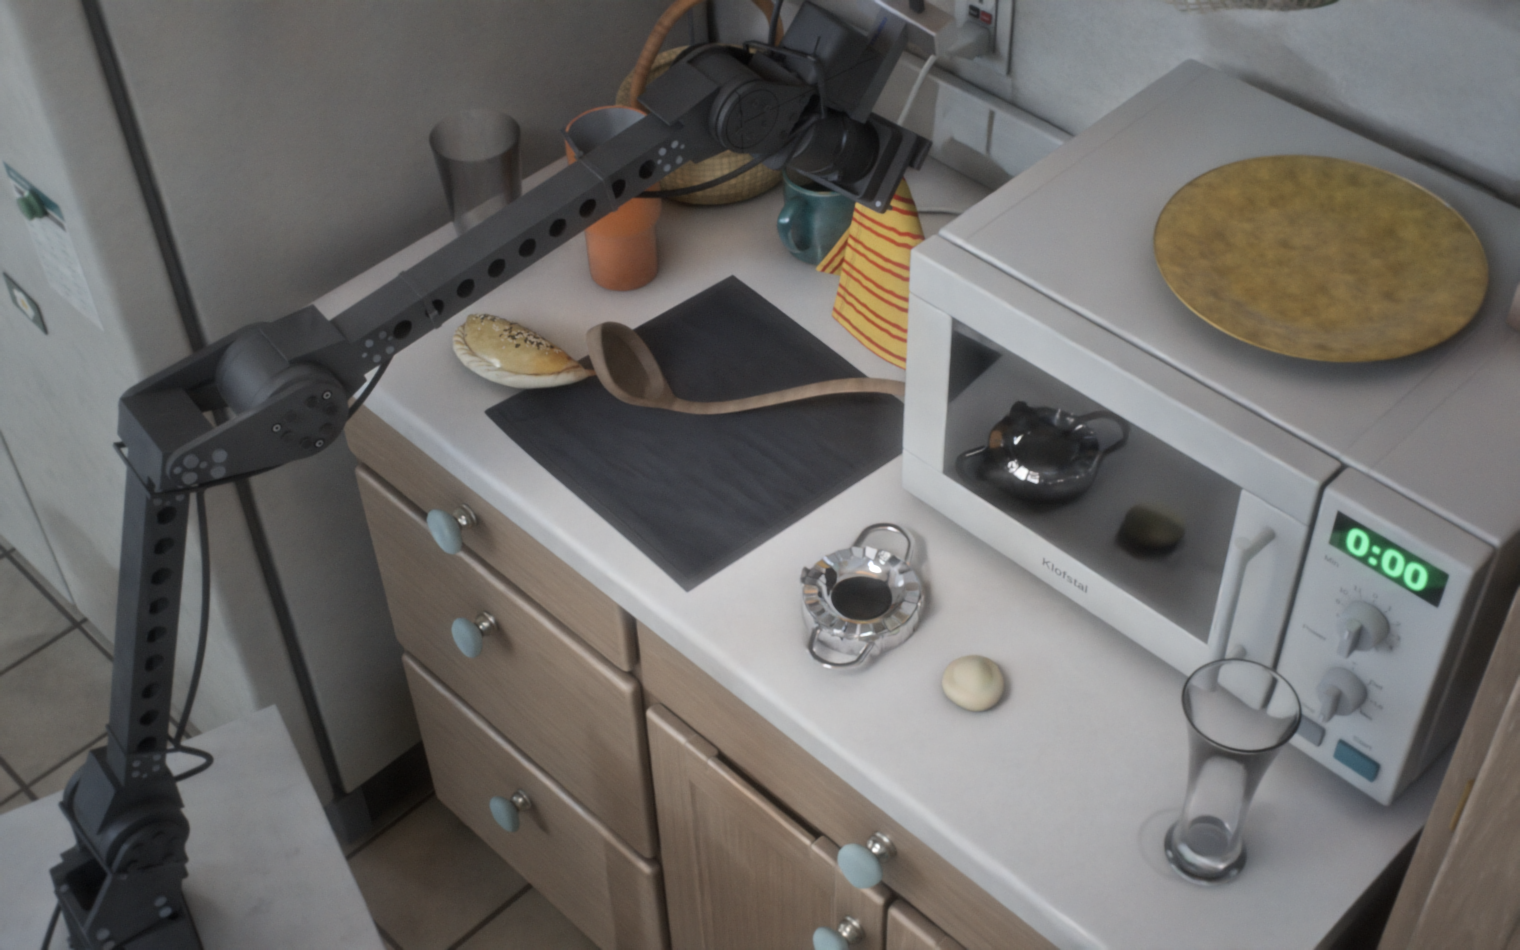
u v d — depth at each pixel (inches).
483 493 67.76
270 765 67.22
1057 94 73.01
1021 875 54.92
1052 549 60.61
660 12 82.86
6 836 65.44
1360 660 52.87
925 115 77.85
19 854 64.91
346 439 82.17
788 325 71.91
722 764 68.03
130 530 52.29
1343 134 61.01
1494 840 46.67
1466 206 58.26
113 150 66.30
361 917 62.81
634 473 66.68
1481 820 46.63
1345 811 56.13
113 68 65.12
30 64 62.54
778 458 66.98
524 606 73.11
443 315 53.79
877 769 57.67
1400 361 53.50
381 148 75.19
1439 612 49.67
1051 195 59.23
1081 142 61.10
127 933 59.23
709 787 69.22
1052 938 54.76
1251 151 60.52
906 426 62.87
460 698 85.32
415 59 74.14
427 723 89.66
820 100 57.36
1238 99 62.51
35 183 68.62
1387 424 51.76
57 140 64.68
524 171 81.74
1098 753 57.84
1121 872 54.90
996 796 56.85
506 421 68.70
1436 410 52.10
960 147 77.34
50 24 62.13
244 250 72.79
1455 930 49.61
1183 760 57.57
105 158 66.23
